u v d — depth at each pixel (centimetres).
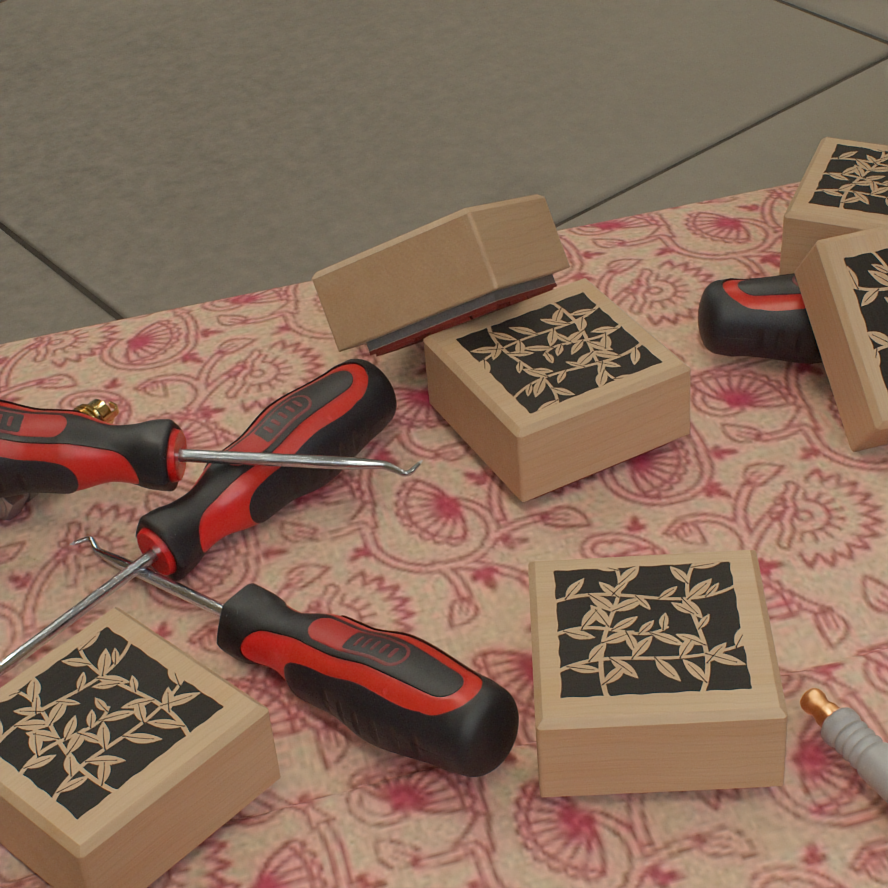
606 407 45.6
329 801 39.3
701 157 62.0
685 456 47.6
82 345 54.9
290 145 65.0
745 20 70.1
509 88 67.1
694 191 60.2
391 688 38.6
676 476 47.0
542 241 50.0
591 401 45.4
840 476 46.5
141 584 45.3
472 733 37.6
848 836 37.5
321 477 46.6
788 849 37.4
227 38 72.3
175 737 37.5
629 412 46.0
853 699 40.5
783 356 49.4
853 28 69.2
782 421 48.5
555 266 50.2
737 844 37.6
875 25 68.8
